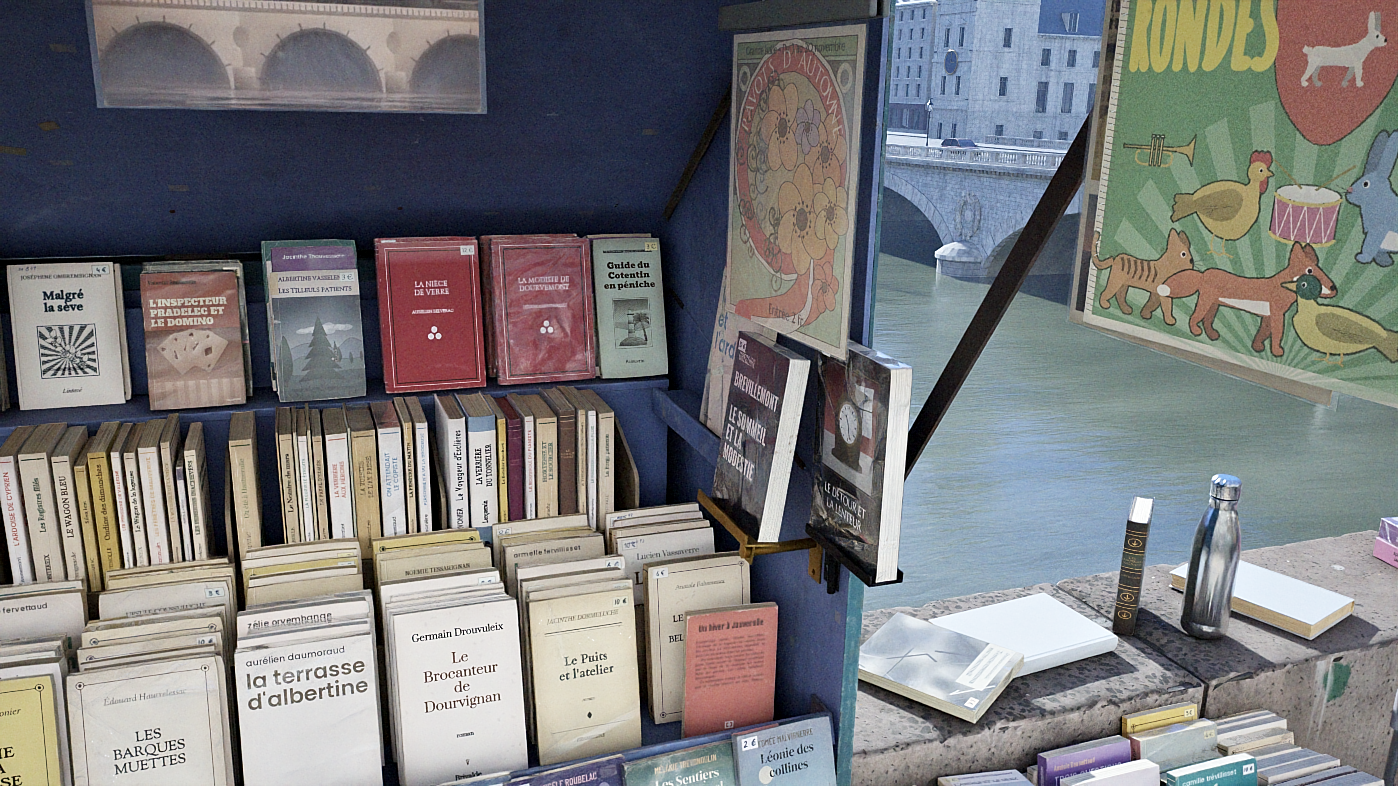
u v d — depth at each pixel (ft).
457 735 3.784
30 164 3.992
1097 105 2.471
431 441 4.690
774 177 3.252
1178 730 4.894
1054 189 2.704
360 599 3.813
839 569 3.820
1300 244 1.818
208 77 2.814
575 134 4.487
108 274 4.492
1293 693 5.360
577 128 4.449
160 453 4.126
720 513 3.801
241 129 4.037
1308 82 1.779
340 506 4.336
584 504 4.703
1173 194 2.052
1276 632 5.615
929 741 4.613
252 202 4.501
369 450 4.313
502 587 3.966
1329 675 5.433
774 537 3.652
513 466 4.546
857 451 3.410
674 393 5.067
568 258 4.983
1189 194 2.018
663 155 4.770
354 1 2.888
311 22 2.865
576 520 4.635
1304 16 1.776
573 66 4.064
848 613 3.800
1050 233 2.745
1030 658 5.114
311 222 4.732
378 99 2.973
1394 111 1.654
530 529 4.569
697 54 4.140
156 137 3.986
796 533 4.148
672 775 3.668
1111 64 2.418
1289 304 1.847
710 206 4.749
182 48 2.776
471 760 3.801
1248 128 1.890
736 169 3.477
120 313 4.539
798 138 3.102
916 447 3.408
